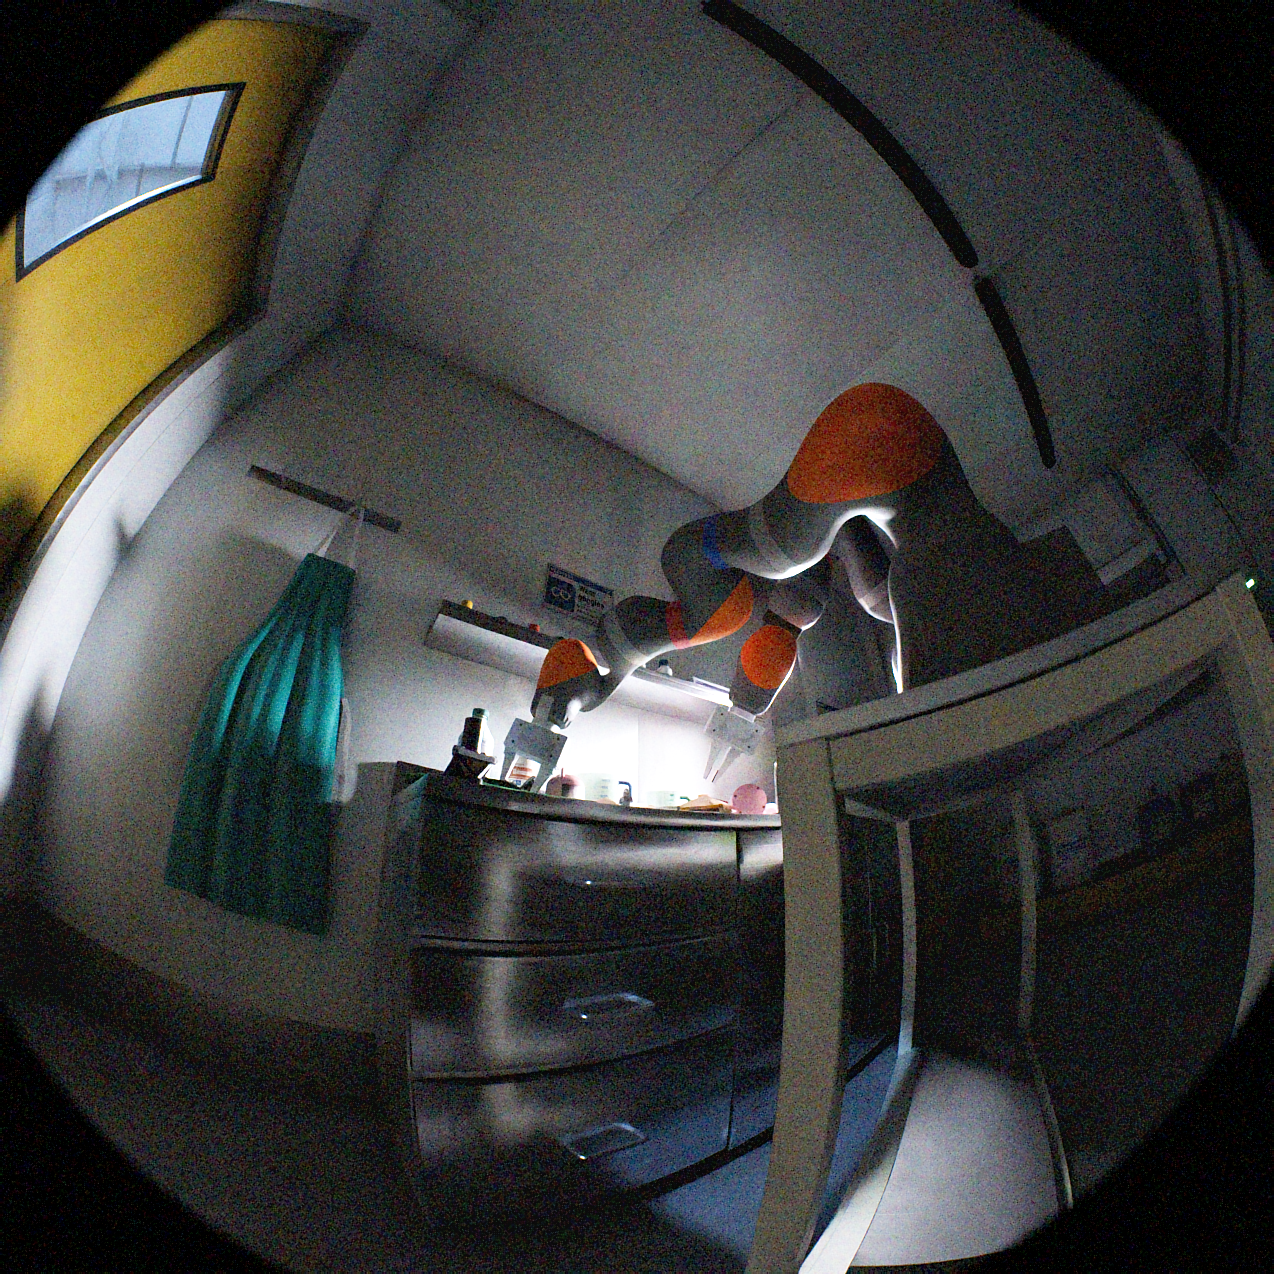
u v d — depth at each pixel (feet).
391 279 4.260
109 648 1.739
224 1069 0.842
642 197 3.566
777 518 1.917
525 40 1.373
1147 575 4.371
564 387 6.214
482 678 4.020
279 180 1.426
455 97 2.001
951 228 2.828
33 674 0.875
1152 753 3.678
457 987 1.260
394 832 2.285
